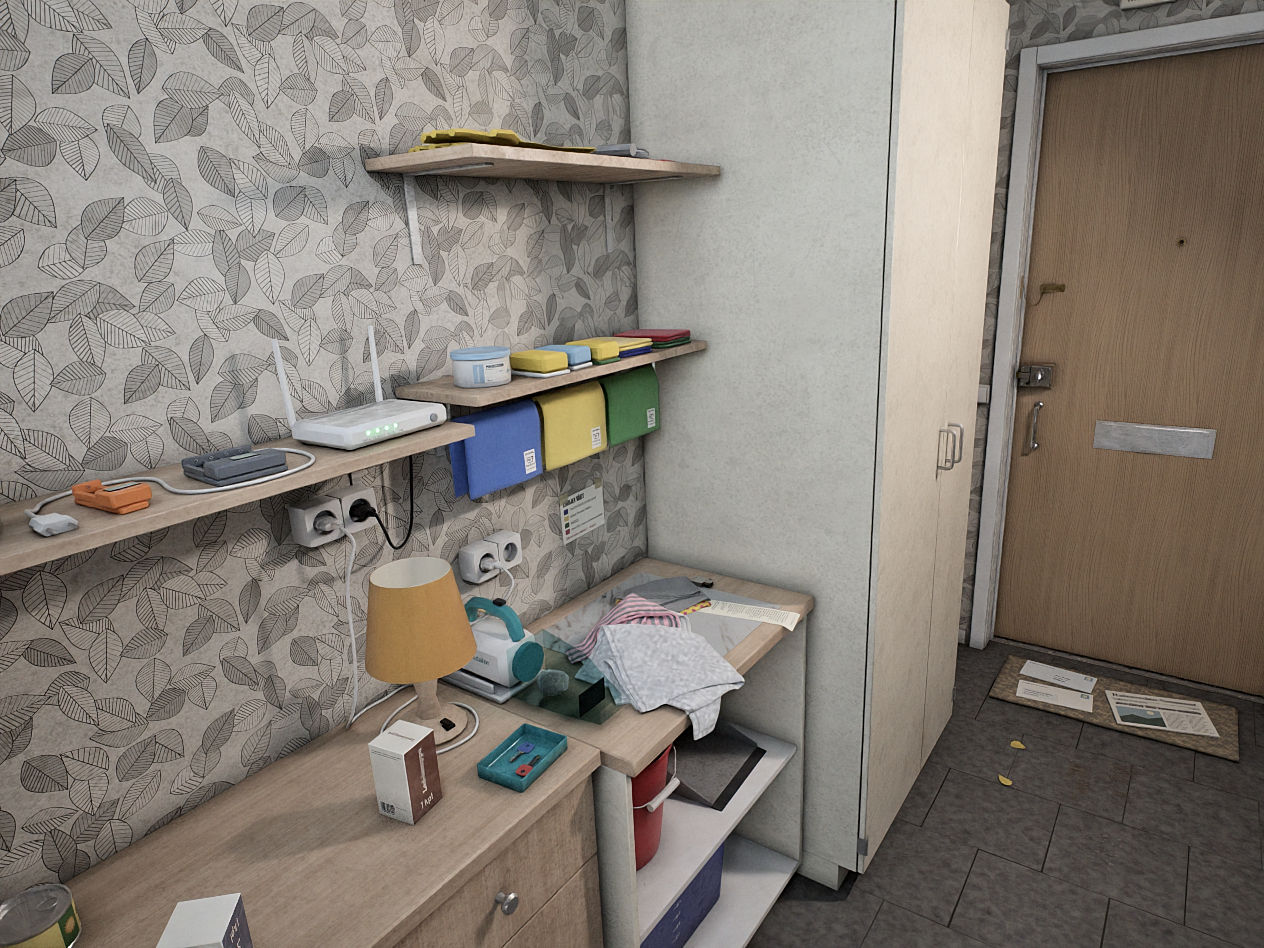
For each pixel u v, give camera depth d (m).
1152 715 2.586
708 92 1.637
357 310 1.264
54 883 1.015
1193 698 2.682
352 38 1.195
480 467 1.390
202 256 1.061
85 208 0.945
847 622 1.768
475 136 1.207
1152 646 2.835
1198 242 2.464
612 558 1.930
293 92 1.132
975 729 2.594
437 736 1.267
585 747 1.247
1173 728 2.515
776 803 1.976
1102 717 2.603
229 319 1.101
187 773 1.138
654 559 2.049
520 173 1.397
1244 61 2.296
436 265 1.379
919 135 1.540
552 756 1.208
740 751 1.872
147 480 0.985
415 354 1.368
